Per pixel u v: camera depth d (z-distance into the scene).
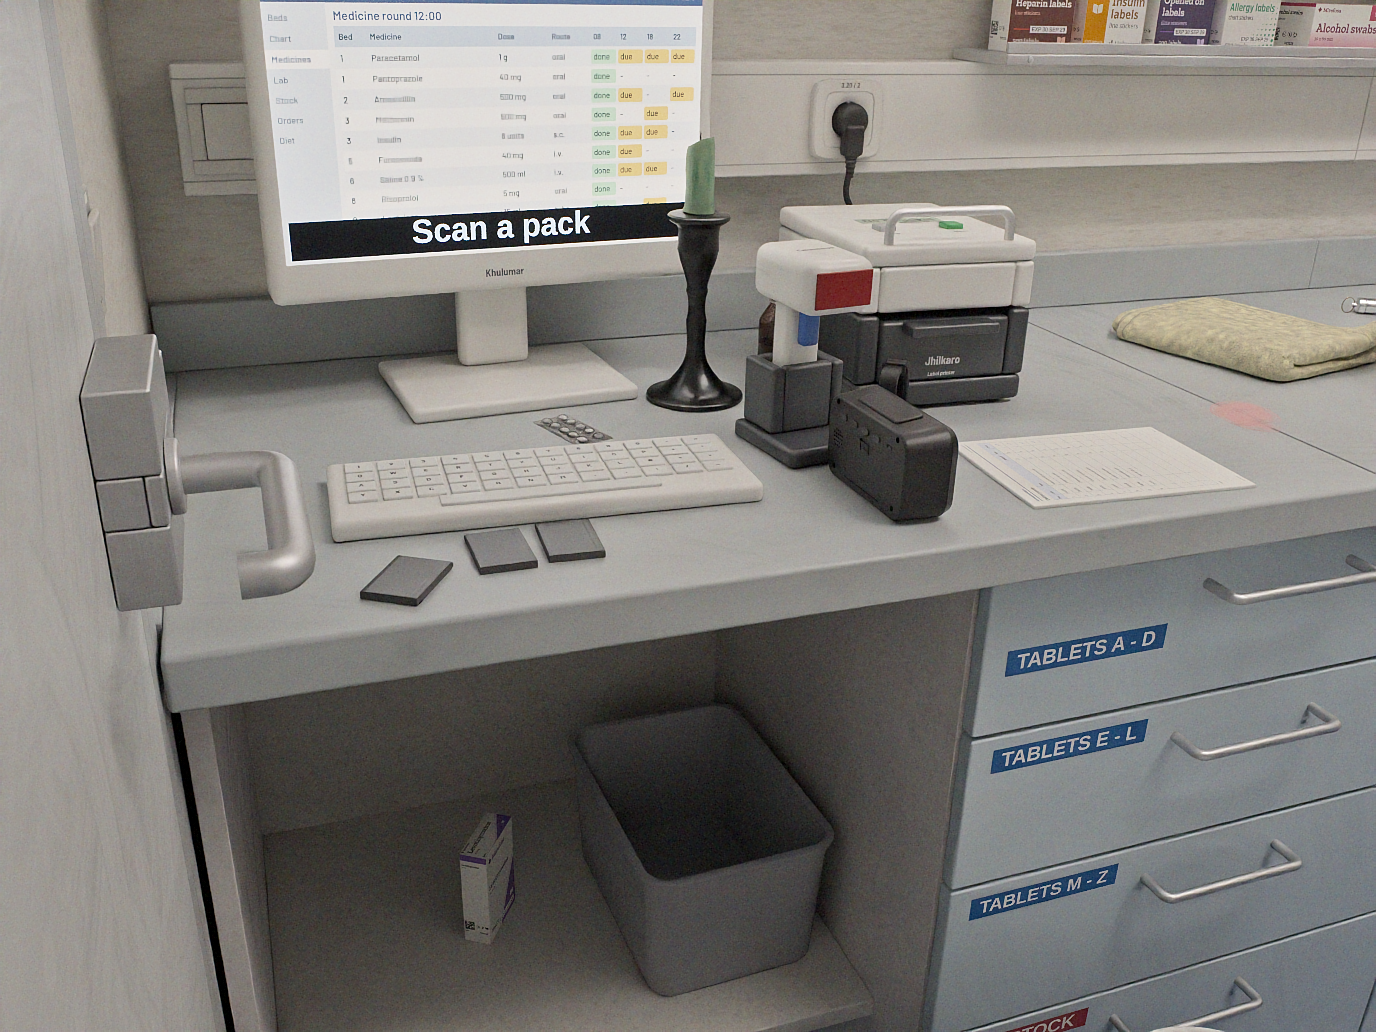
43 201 0.514
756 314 1.457
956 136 1.422
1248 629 1.098
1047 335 1.466
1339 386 1.304
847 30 1.384
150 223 1.220
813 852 1.240
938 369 1.186
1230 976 1.299
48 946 0.350
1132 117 1.491
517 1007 1.251
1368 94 1.599
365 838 1.491
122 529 0.578
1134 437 1.131
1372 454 1.113
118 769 0.532
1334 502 1.029
